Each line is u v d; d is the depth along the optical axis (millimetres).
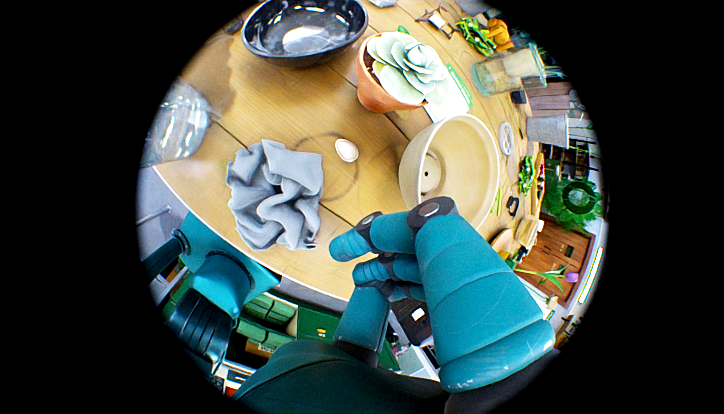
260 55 73
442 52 176
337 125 181
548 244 1612
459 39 168
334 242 73
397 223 52
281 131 158
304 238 198
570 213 836
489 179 181
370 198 230
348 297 283
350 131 189
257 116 138
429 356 3012
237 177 141
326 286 256
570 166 1432
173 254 139
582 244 877
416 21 134
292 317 1116
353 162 204
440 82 110
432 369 2022
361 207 230
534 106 847
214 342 91
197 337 69
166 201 506
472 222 190
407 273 63
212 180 137
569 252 2366
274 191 173
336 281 259
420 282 60
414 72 98
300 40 108
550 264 1405
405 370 2153
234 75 97
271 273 312
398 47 80
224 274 208
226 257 245
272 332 750
